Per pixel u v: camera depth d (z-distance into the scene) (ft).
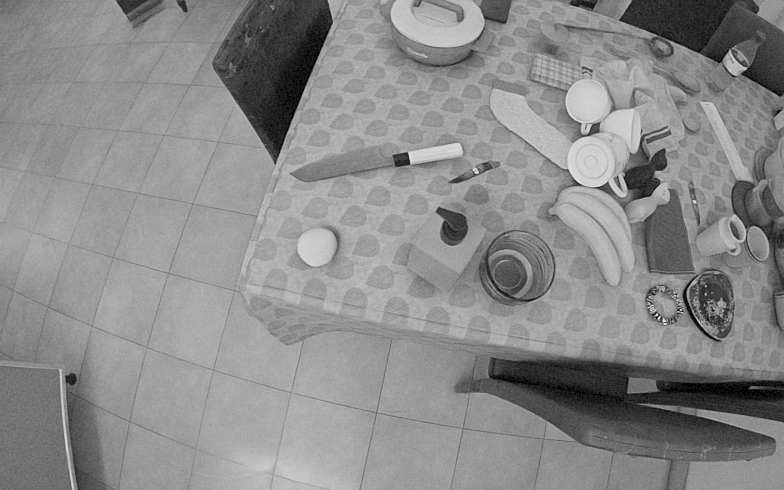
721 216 2.182
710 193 2.237
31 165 5.082
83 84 5.606
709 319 1.920
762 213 2.027
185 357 4.220
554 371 2.811
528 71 2.501
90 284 4.467
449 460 3.915
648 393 3.000
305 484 3.812
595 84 2.199
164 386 4.101
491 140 2.309
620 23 2.748
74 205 4.835
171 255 4.610
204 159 5.045
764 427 2.571
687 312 1.975
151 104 5.382
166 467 3.795
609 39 2.664
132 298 4.425
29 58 6.001
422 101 2.393
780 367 1.839
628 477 3.780
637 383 4.145
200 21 5.981
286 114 2.560
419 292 2.015
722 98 2.544
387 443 3.974
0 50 6.246
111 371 4.123
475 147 2.290
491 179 2.223
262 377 4.177
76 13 6.380
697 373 1.888
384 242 2.097
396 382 4.186
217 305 4.424
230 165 5.012
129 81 5.565
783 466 2.139
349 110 2.366
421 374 4.215
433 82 2.447
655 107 2.210
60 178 4.986
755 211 2.083
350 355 4.274
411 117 2.351
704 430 1.400
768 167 2.220
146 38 5.902
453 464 3.900
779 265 1.996
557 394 2.067
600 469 3.832
